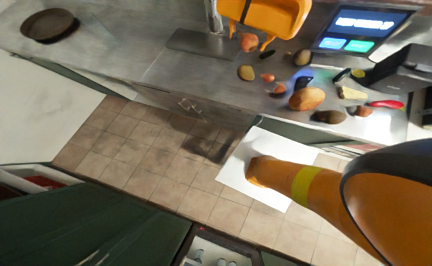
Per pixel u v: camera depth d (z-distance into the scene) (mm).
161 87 616
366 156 71
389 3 392
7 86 1007
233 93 584
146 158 1421
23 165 1258
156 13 756
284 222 1183
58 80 1238
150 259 722
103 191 1198
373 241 62
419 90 539
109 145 1488
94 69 669
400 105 491
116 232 825
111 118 1584
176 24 727
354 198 69
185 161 1388
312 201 207
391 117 514
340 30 467
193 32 668
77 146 1506
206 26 710
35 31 774
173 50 675
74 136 1545
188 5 654
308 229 1158
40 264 562
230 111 731
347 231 147
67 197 997
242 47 319
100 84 1145
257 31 679
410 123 503
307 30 604
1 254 551
